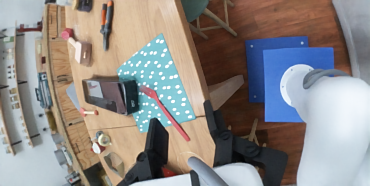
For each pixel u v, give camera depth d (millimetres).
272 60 379
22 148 1088
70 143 1362
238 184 69
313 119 134
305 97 169
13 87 1108
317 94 131
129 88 419
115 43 463
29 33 1328
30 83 1363
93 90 510
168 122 417
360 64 562
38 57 1477
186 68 352
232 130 1285
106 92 459
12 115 1050
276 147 1115
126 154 583
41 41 1354
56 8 1332
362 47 492
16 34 1117
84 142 1522
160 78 396
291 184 1085
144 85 431
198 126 371
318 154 121
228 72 1195
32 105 1358
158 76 398
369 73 475
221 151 97
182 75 361
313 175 125
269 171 79
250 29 1030
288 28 889
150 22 374
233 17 1068
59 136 1293
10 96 1054
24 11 1179
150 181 89
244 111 1198
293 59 348
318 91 131
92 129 722
